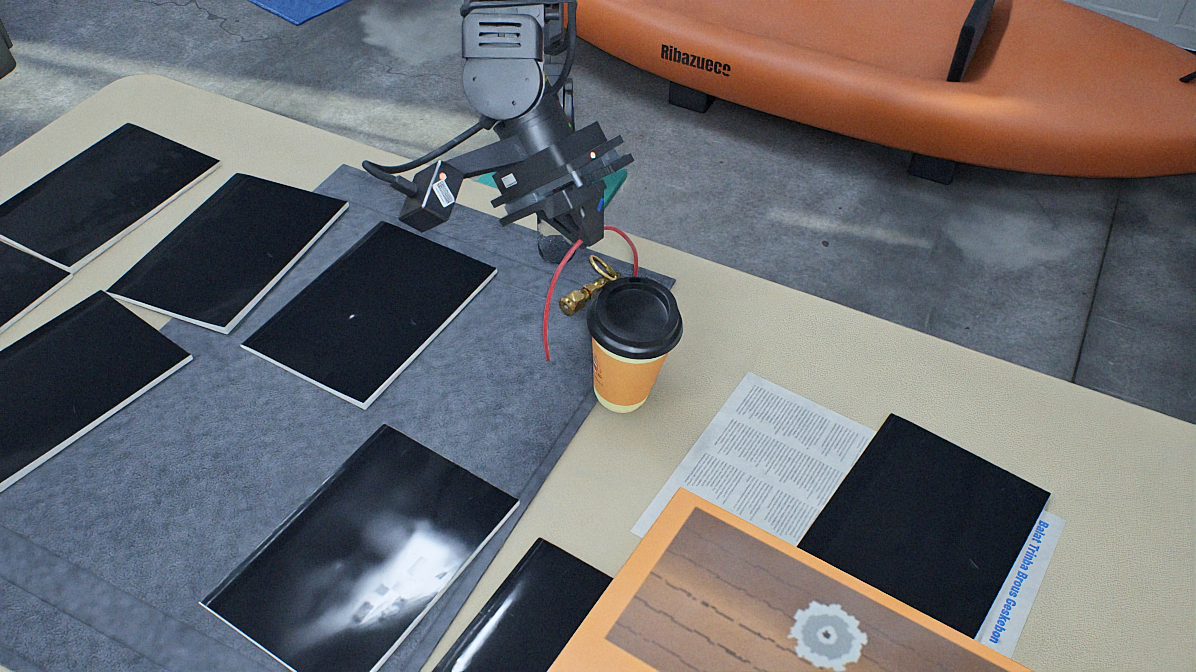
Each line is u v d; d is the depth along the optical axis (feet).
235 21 9.180
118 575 2.664
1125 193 7.726
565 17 8.205
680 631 1.976
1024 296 6.949
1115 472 2.957
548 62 4.013
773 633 1.977
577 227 2.787
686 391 3.137
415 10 9.362
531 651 2.533
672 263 3.527
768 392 3.139
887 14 8.145
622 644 1.956
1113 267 7.162
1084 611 2.654
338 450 2.948
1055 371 6.491
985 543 2.764
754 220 7.440
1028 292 6.977
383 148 7.948
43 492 2.834
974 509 2.838
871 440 3.003
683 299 3.409
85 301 3.330
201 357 3.181
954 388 3.164
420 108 8.318
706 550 2.099
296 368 3.131
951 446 2.985
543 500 2.858
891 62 7.703
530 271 3.470
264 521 2.782
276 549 2.702
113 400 3.031
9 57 8.518
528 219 3.672
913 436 3.008
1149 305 6.911
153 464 2.904
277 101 8.351
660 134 8.133
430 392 3.101
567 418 3.042
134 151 3.871
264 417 3.025
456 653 2.529
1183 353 6.615
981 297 6.936
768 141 8.094
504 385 3.125
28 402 3.029
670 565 2.074
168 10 9.289
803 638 1.971
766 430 3.038
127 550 2.714
